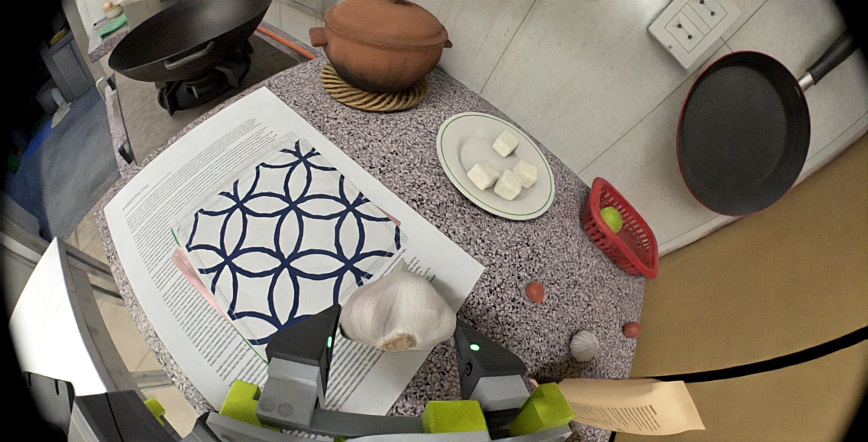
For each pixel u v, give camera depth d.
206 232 0.183
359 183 0.276
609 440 0.256
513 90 0.407
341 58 0.251
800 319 0.097
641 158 0.350
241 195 0.213
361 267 0.234
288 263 0.208
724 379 0.165
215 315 0.162
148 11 0.165
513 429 0.103
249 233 0.203
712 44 0.151
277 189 0.232
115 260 0.121
